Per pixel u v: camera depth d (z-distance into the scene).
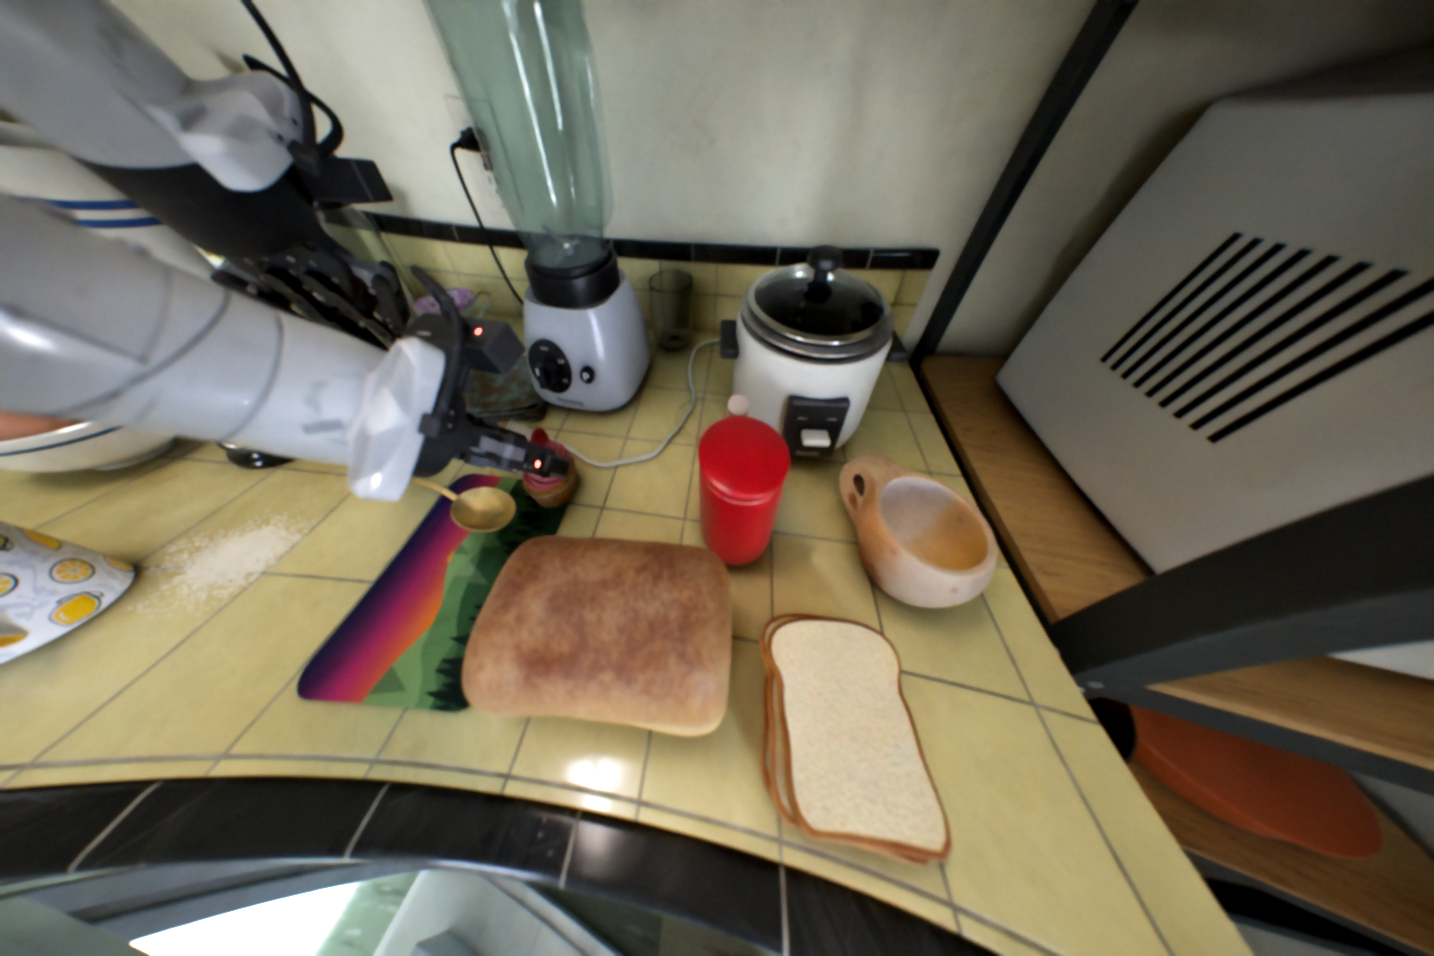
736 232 0.568
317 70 0.549
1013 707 0.294
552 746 0.277
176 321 0.182
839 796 0.228
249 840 0.262
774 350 0.377
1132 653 0.297
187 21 0.556
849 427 0.426
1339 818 0.555
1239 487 0.324
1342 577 0.229
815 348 0.358
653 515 0.408
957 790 0.263
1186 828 0.573
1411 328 0.282
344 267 0.338
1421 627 0.230
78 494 0.441
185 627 0.348
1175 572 0.278
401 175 0.606
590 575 0.241
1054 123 0.444
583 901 0.864
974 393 0.555
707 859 0.239
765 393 0.406
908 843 0.218
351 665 0.317
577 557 0.251
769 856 0.241
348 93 0.556
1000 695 0.298
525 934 0.743
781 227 0.554
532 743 0.278
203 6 0.542
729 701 0.292
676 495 0.425
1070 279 0.461
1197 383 0.349
